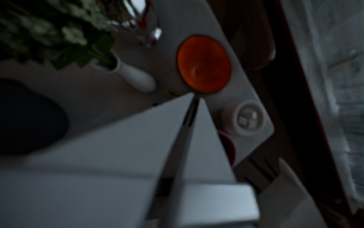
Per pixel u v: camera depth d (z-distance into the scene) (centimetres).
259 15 28.4
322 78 65.6
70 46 10.0
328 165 102.8
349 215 124.0
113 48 24.3
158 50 27.0
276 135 137.6
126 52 25.1
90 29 9.8
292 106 92.3
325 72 65.4
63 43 9.5
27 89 21.2
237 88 35.0
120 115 26.9
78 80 23.5
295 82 75.5
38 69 21.5
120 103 26.5
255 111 24.8
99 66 15.7
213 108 33.7
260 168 105.4
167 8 26.0
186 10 27.2
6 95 18.1
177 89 29.7
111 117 26.4
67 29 7.4
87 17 8.9
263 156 137.2
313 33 57.7
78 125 24.9
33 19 7.1
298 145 124.1
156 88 27.6
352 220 119.8
